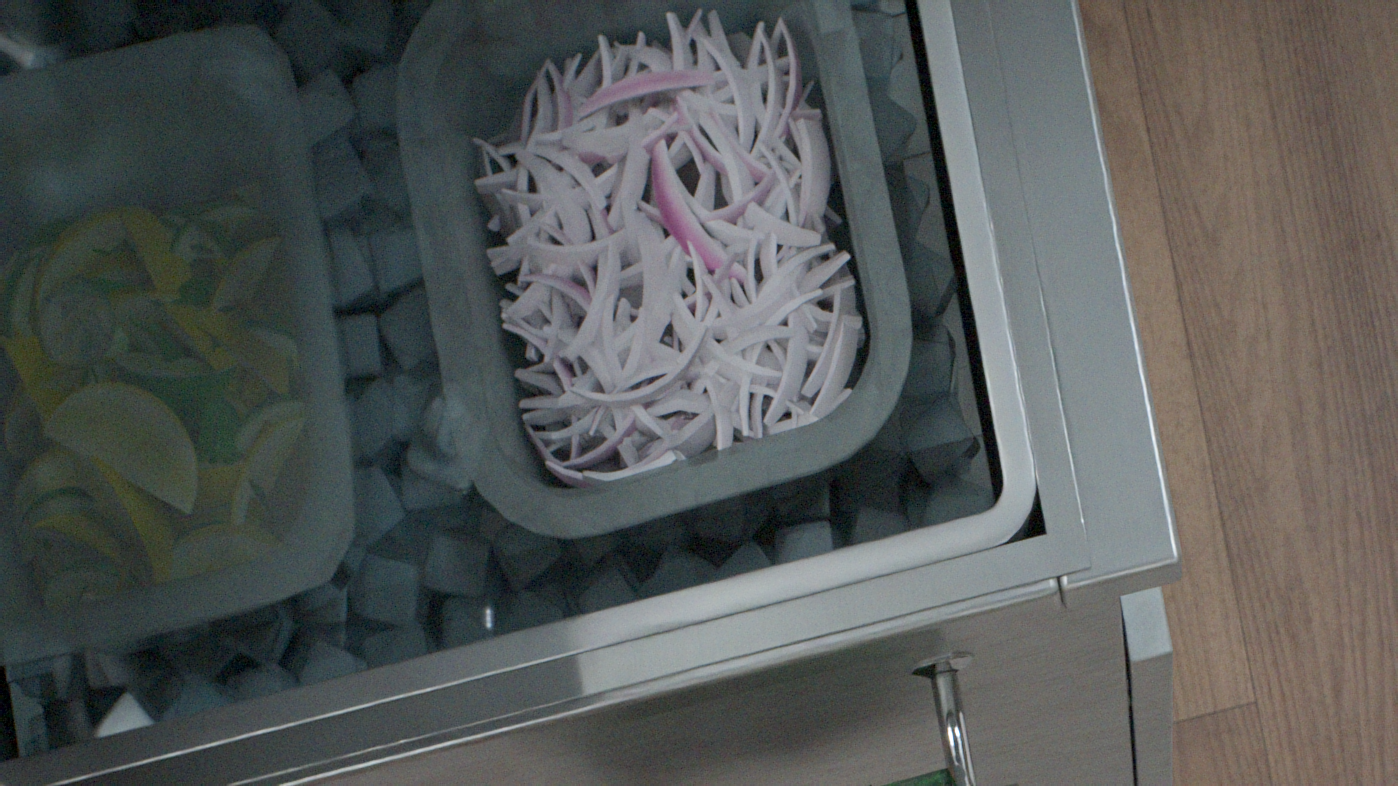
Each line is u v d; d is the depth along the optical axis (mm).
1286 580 1913
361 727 1024
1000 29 1047
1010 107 1043
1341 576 1912
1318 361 1929
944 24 1045
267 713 1025
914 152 1180
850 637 1024
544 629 1026
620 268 1077
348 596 1167
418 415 1174
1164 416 1928
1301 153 1945
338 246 1183
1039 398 1029
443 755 1030
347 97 1190
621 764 1141
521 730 1025
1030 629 1088
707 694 1039
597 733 1078
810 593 1025
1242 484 1921
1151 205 1944
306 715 1025
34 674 1167
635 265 1071
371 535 1169
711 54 1082
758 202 1073
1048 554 1023
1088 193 1039
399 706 1024
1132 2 1960
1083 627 1107
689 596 1025
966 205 1038
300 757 1023
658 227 1073
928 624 1024
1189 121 1949
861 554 1025
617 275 1069
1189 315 1935
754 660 1024
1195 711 1906
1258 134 1947
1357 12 1954
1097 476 1028
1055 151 1041
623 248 1074
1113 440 1029
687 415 1070
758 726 1135
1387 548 1913
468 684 1024
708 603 1025
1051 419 1028
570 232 1072
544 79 1085
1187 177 1945
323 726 1024
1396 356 1927
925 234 1176
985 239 1036
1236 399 1928
